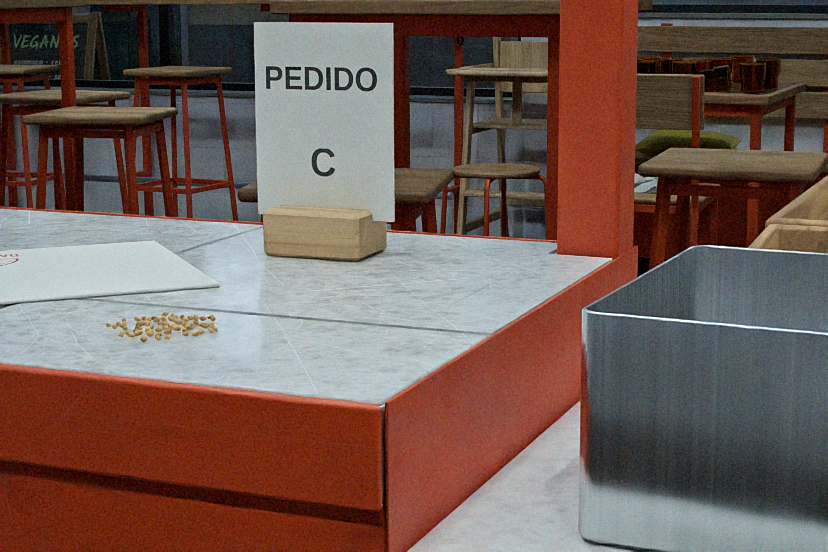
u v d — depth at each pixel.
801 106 5.713
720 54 5.849
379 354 0.519
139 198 6.970
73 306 0.600
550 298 0.615
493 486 0.537
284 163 0.715
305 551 0.478
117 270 0.666
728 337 0.448
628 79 0.700
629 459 0.468
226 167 6.767
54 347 0.531
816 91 5.735
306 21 2.897
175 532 0.496
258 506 0.481
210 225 0.802
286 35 0.703
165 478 0.488
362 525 0.468
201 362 0.509
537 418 0.599
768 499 0.451
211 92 6.720
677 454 0.461
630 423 0.466
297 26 0.700
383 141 0.694
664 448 0.463
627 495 0.471
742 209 5.489
